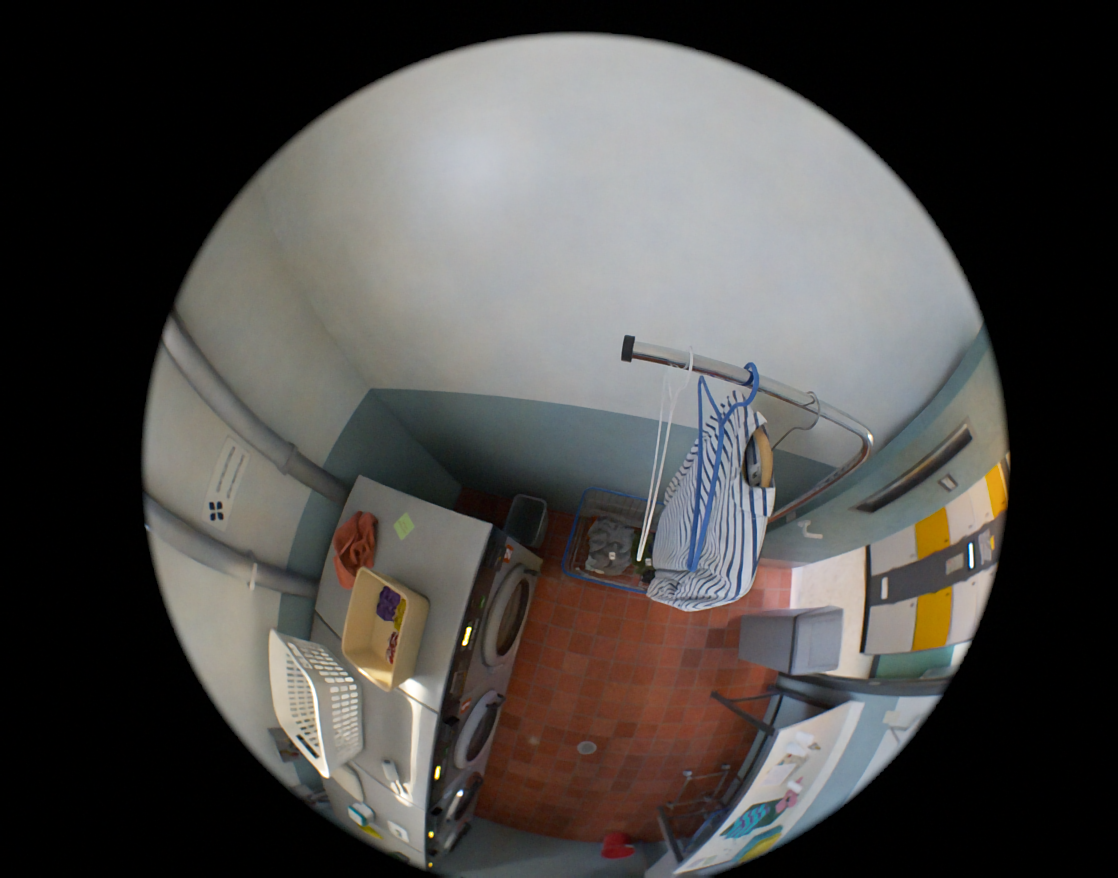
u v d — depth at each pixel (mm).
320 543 731
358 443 939
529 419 900
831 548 909
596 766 879
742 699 918
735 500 377
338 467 834
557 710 1158
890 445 303
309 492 676
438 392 870
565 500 1605
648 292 402
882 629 678
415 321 565
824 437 533
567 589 1589
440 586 649
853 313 222
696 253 301
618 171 201
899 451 266
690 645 1325
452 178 213
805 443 590
